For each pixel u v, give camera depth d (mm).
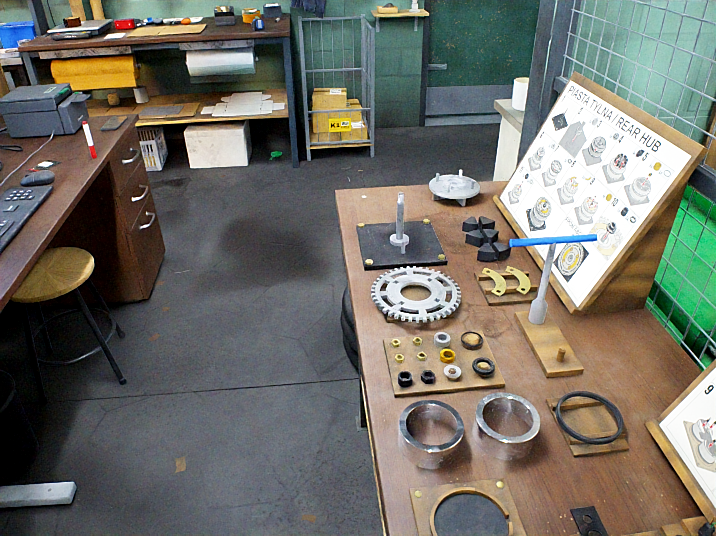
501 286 989
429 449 670
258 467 1679
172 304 2385
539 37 1328
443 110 4418
